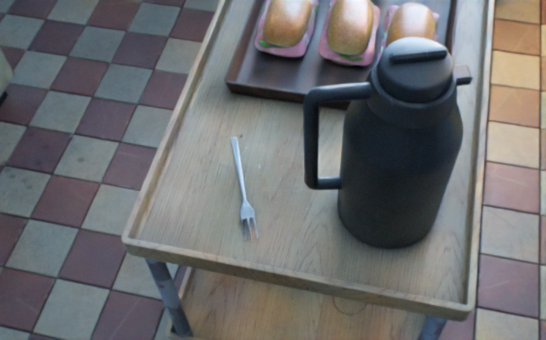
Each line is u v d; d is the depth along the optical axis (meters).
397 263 0.789
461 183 0.853
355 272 0.784
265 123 0.922
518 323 1.591
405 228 0.755
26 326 1.629
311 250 0.804
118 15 2.282
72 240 1.767
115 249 1.746
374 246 0.804
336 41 0.945
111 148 1.944
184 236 0.821
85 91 2.080
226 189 0.860
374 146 0.656
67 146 1.954
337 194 0.849
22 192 1.863
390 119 0.627
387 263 0.790
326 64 0.977
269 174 0.871
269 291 1.120
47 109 2.041
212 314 1.099
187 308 1.107
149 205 0.848
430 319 0.784
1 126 2.008
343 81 0.956
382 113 0.630
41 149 1.951
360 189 0.718
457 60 0.980
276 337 1.073
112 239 1.764
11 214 1.825
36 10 2.312
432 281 0.774
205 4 2.300
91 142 1.959
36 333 1.621
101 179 1.881
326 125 0.916
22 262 1.733
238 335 1.077
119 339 1.601
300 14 0.971
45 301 1.670
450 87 0.622
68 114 2.027
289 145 0.898
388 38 0.948
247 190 0.858
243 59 0.987
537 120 1.951
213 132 0.916
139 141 1.956
